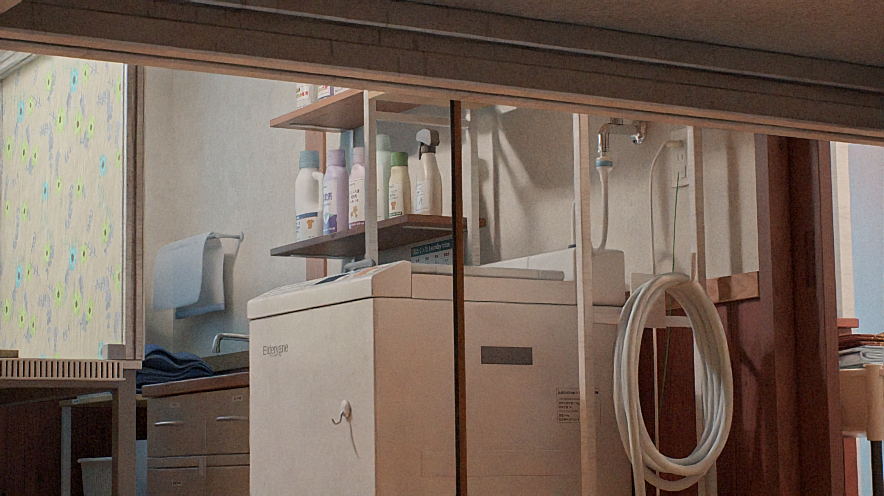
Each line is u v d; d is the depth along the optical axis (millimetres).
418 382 3688
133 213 4315
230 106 5923
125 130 4325
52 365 4146
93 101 4653
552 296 3868
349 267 4003
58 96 4897
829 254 3622
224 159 5943
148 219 6238
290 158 5534
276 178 5609
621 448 3911
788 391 3633
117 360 4215
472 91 1066
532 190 4412
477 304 3775
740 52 1140
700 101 1120
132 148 4332
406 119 4461
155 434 4827
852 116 1184
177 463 4695
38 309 4960
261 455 4057
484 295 3786
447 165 4754
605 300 3933
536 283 3852
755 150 3705
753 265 3717
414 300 3704
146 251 6222
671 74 1122
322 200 5060
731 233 3780
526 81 1054
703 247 3777
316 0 989
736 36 1114
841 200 5067
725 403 3605
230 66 987
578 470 3850
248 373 4336
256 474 4074
